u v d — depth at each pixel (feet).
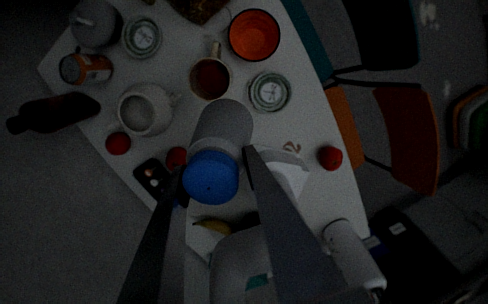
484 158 3.923
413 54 1.131
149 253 0.281
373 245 4.455
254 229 0.970
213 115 0.535
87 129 1.495
